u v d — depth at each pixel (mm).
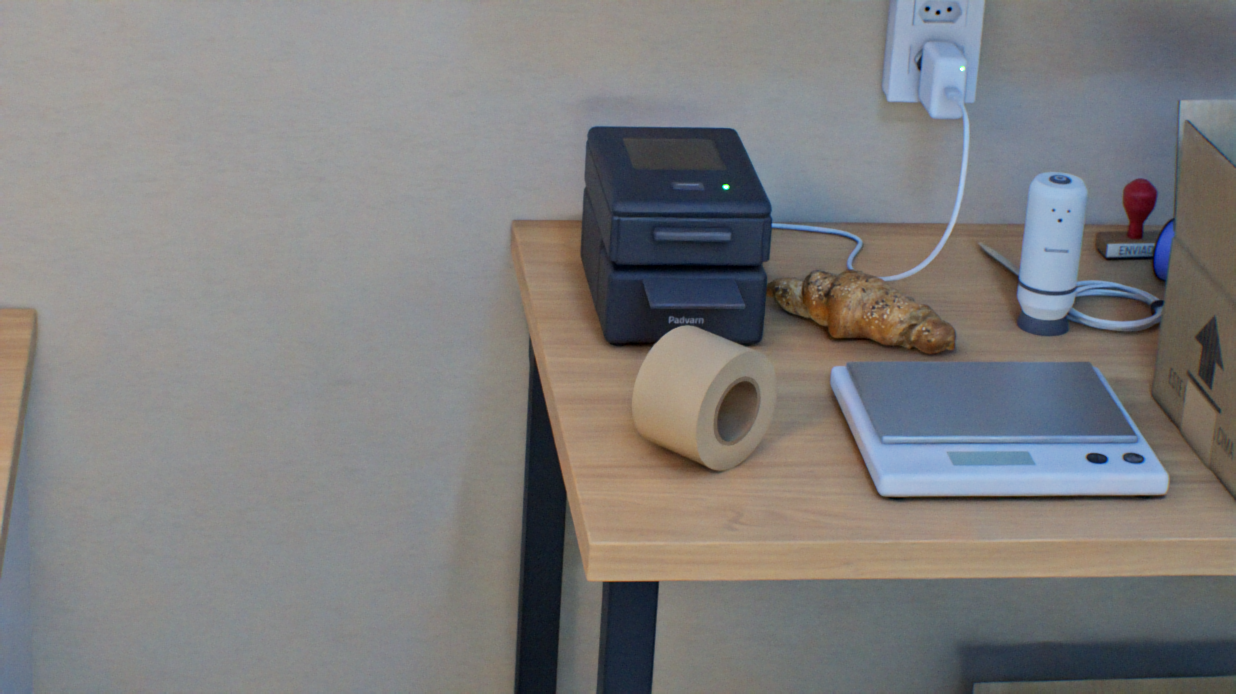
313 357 2544
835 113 2512
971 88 2481
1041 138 2543
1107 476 2059
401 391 2567
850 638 2720
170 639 2636
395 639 2663
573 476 2061
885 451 2073
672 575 1985
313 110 2455
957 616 2724
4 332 2432
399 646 2667
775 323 2333
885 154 2532
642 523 1998
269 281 2511
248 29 2421
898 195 2549
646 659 2043
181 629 2634
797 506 2035
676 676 2714
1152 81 2535
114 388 2533
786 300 2339
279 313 2524
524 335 2559
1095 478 2058
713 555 1983
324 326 2534
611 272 2246
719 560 1985
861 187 2542
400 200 2496
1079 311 2390
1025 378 2190
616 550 1972
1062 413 2135
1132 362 2299
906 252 2491
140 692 2654
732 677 2721
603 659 2047
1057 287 2320
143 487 2574
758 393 2081
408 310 2537
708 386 2034
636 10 2454
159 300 2506
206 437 2562
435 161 2486
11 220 2462
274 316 2525
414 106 2464
